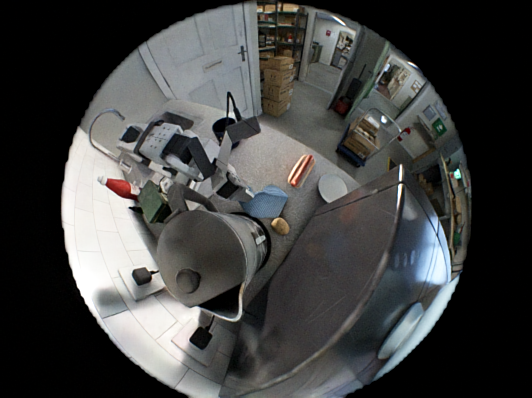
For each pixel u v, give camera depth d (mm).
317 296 89
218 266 95
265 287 248
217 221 108
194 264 94
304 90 1852
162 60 231
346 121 1624
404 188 63
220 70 640
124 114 303
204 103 819
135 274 132
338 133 1533
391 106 2118
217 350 126
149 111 460
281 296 151
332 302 69
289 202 338
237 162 369
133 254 182
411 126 1072
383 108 1958
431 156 881
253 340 104
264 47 721
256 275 292
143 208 256
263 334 102
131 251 182
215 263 95
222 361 104
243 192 196
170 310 149
